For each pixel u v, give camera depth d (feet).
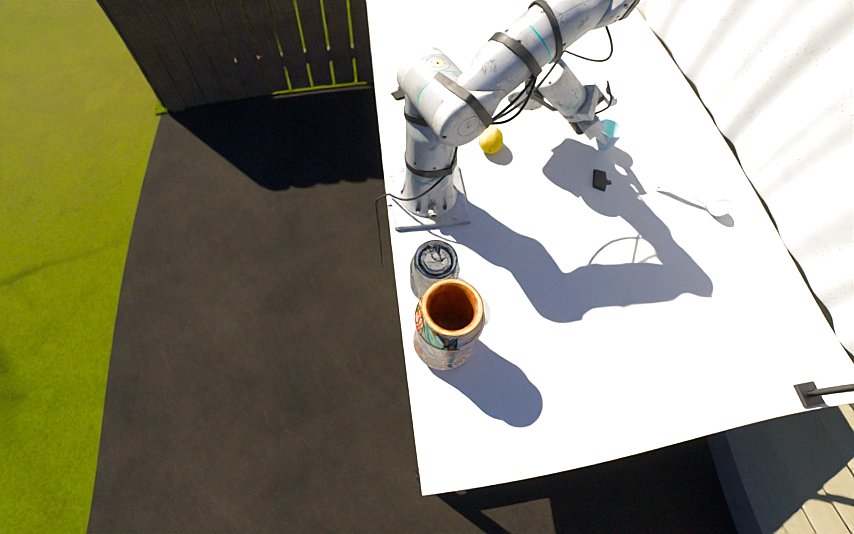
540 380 3.127
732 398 3.067
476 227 3.698
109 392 5.735
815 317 3.409
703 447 5.642
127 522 4.969
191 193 7.383
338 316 6.438
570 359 3.203
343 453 5.568
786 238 3.733
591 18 2.242
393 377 6.060
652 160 4.156
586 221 3.770
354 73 8.810
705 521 5.181
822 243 3.410
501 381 3.119
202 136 8.018
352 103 8.453
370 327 6.379
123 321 6.250
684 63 4.848
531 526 5.191
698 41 4.543
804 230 3.535
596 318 3.358
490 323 3.318
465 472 2.827
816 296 3.830
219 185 7.470
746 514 4.920
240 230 7.054
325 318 6.417
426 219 3.659
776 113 3.735
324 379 6.011
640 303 3.426
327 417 5.776
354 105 8.427
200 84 7.823
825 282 3.414
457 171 3.902
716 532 5.116
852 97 3.074
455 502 5.326
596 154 4.144
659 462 5.556
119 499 5.088
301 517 5.164
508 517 5.245
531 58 2.326
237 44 7.198
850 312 3.264
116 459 5.319
